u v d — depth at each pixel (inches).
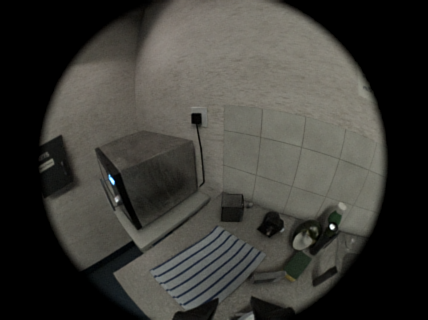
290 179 18.32
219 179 27.18
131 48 27.27
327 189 14.86
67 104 18.37
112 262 35.72
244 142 20.92
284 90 14.84
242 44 14.89
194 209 26.20
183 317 1.99
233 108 19.88
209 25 15.59
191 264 13.57
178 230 18.75
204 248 15.85
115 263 35.85
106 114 30.32
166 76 25.74
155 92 29.65
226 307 8.25
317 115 13.35
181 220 23.78
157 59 25.42
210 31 16.17
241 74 17.31
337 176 13.41
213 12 13.68
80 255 23.91
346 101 9.82
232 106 19.85
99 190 33.09
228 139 22.40
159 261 13.61
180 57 21.81
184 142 24.73
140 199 19.31
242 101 19.02
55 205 18.48
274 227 16.05
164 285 10.42
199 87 22.27
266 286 10.15
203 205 29.81
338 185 13.54
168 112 29.18
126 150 22.41
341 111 10.85
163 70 25.61
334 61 8.47
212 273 12.47
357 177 11.12
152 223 22.24
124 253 42.05
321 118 13.13
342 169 12.68
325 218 15.85
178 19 17.56
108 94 28.59
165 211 24.21
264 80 15.85
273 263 12.98
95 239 31.20
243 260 13.94
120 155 20.45
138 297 8.02
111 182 18.17
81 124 24.29
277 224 15.96
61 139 18.55
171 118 29.24
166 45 22.34
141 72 30.67
